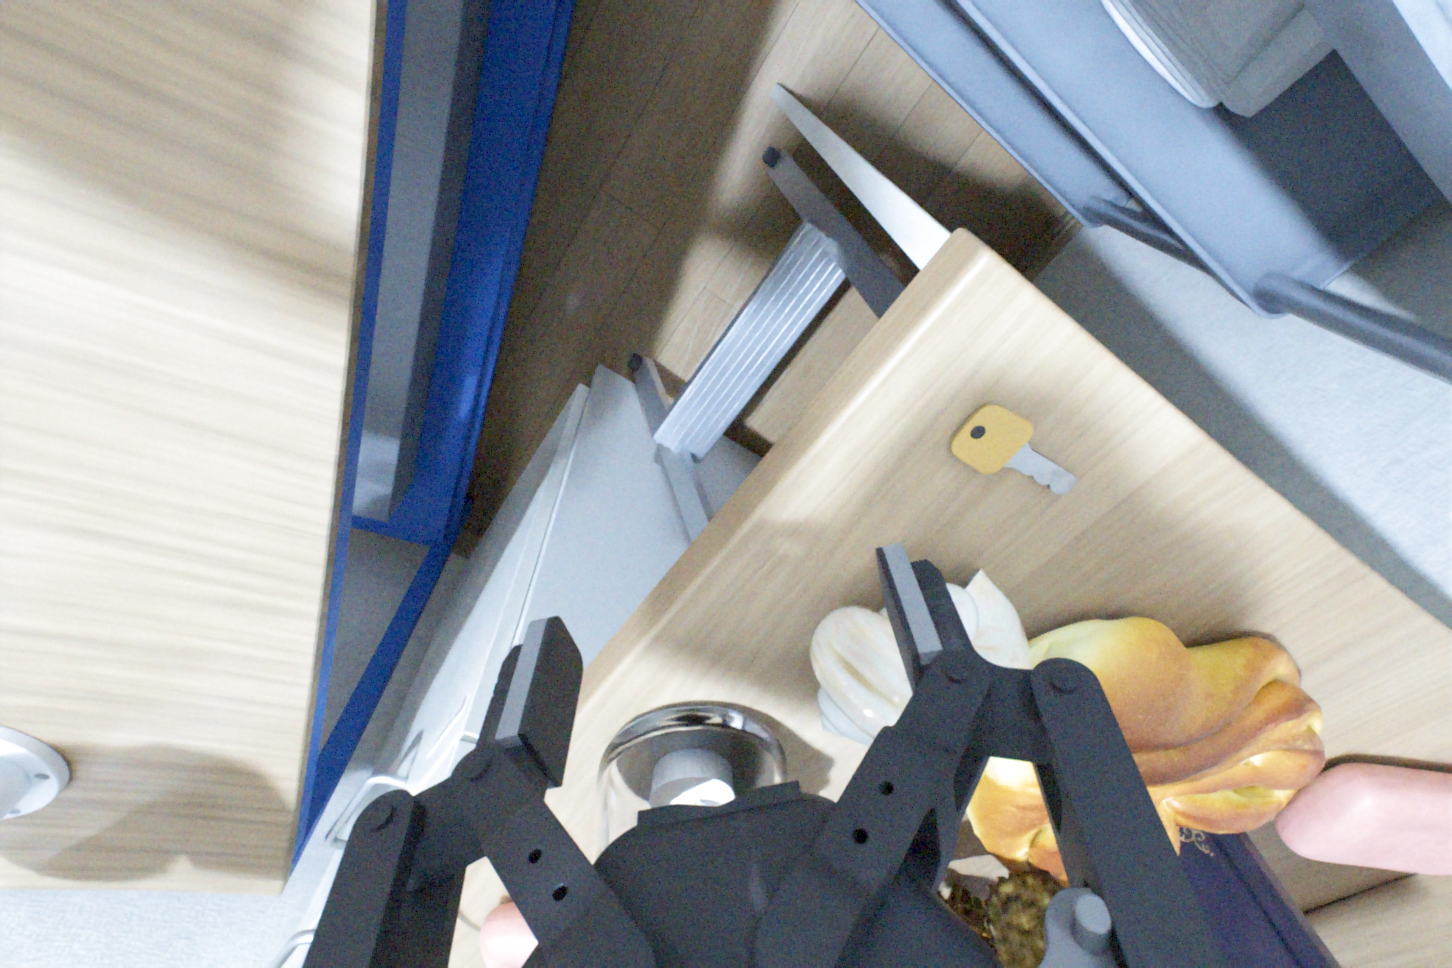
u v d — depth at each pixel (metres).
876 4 0.751
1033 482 0.232
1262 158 0.557
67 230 0.338
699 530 0.840
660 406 1.009
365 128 0.320
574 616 0.680
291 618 0.491
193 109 0.313
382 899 0.121
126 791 0.588
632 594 0.756
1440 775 0.340
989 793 0.294
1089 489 0.235
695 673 0.277
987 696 0.129
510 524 0.928
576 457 0.881
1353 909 0.429
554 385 1.132
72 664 0.501
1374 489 0.530
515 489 1.104
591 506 0.826
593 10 0.847
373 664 0.904
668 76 0.891
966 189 0.997
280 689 0.533
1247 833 0.385
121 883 0.664
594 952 0.099
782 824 0.116
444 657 0.841
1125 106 0.527
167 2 0.292
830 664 0.222
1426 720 0.329
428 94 0.671
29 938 0.661
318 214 0.339
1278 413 0.616
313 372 0.385
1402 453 0.527
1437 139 0.233
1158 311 0.788
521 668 0.161
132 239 0.342
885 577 0.159
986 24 0.469
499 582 0.751
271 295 0.360
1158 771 0.255
